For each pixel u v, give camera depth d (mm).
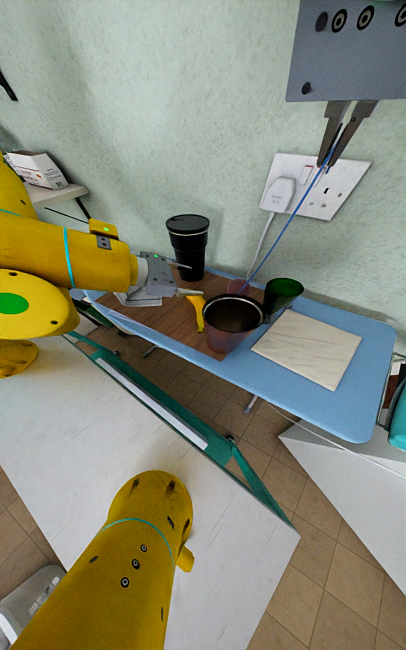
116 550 181
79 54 283
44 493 326
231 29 202
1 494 849
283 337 363
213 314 281
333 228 320
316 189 280
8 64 346
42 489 330
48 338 524
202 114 274
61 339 521
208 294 443
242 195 346
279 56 202
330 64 112
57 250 188
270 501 366
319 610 652
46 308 187
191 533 295
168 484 322
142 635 130
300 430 858
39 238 178
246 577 268
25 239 173
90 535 295
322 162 180
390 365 360
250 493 326
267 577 268
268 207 320
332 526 773
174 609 253
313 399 297
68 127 398
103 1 228
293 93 131
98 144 398
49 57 305
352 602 661
